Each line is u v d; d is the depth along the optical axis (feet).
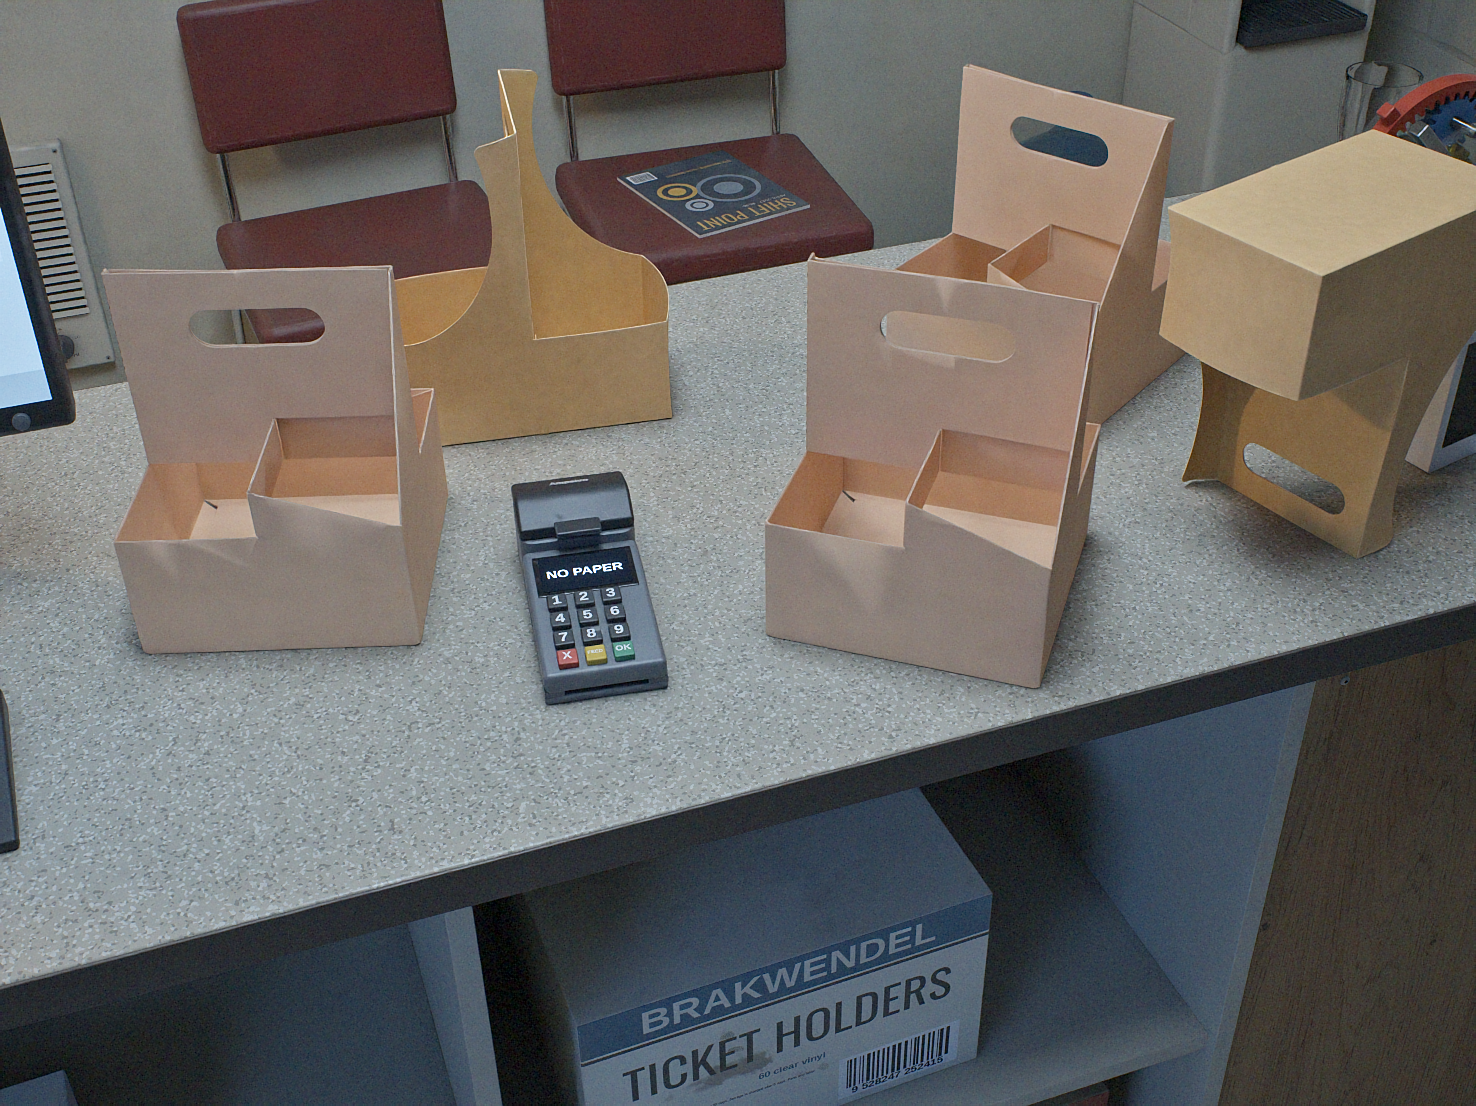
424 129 9.824
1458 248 3.725
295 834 3.438
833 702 3.734
